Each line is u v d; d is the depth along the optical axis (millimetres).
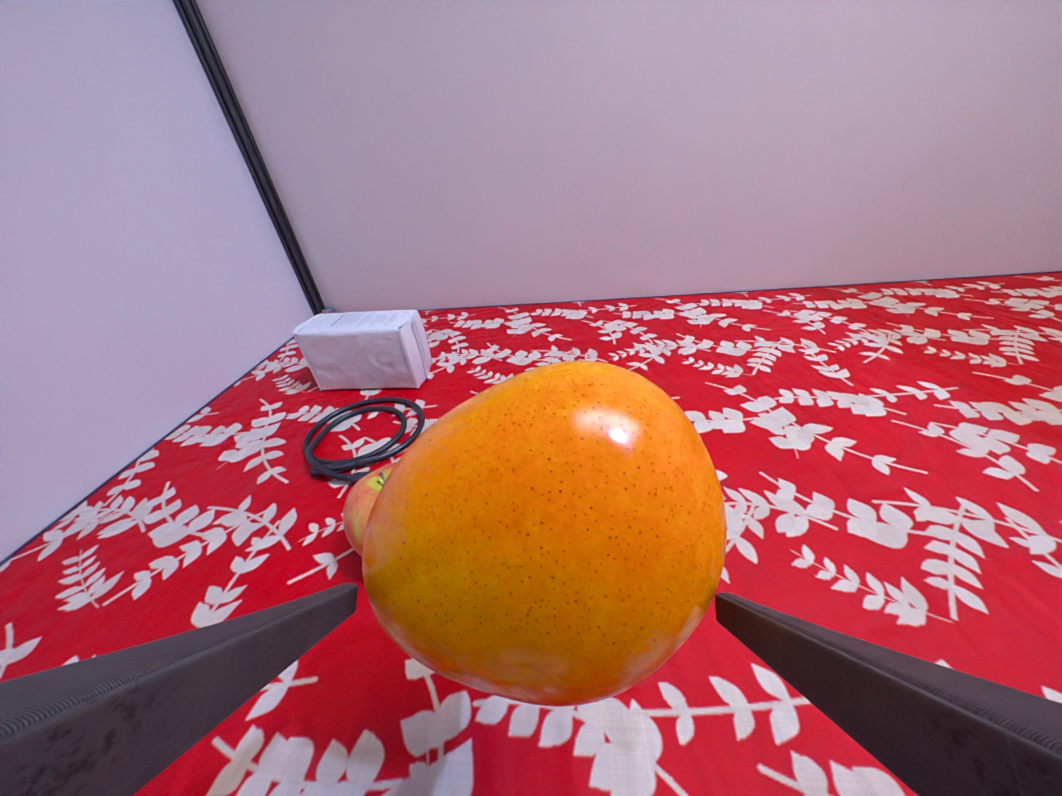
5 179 353
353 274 739
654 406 80
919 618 246
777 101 553
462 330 676
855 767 194
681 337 587
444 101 573
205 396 537
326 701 235
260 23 534
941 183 602
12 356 353
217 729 228
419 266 723
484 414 84
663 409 81
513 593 74
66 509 387
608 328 634
